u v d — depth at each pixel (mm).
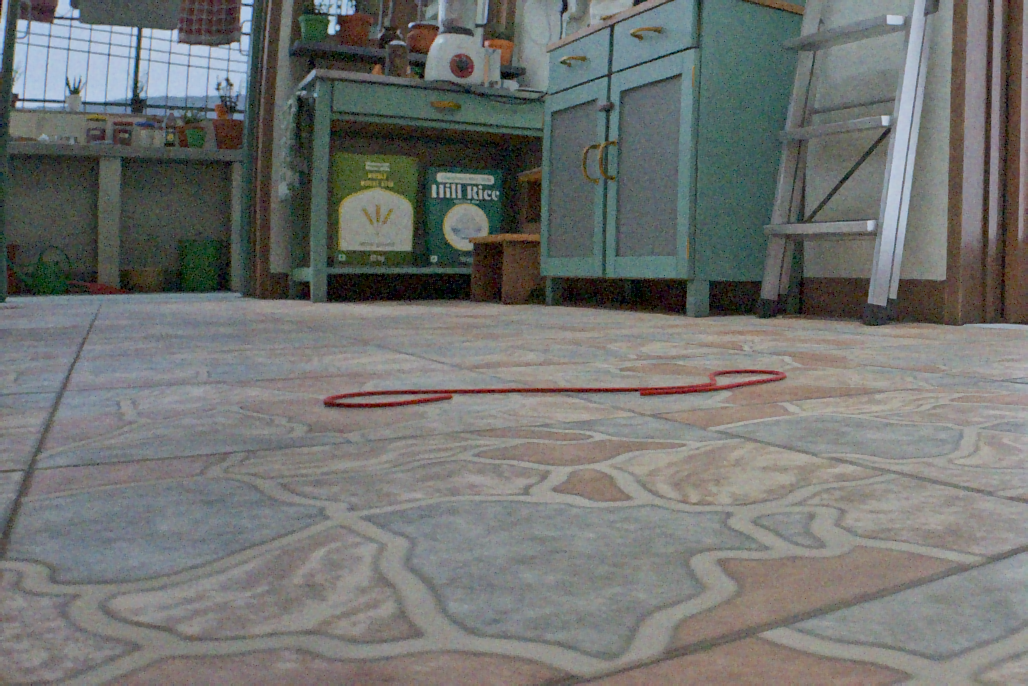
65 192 3689
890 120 1991
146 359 906
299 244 2997
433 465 465
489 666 228
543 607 275
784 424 651
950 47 2051
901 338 1597
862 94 2244
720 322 1978
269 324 1588
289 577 276
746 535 370
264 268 2955
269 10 2878
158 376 763
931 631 274
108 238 3682
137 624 219
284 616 243
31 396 595
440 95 2942
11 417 501
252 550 298
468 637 245
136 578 253
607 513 392
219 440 489
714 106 2168
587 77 2483
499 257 3031
